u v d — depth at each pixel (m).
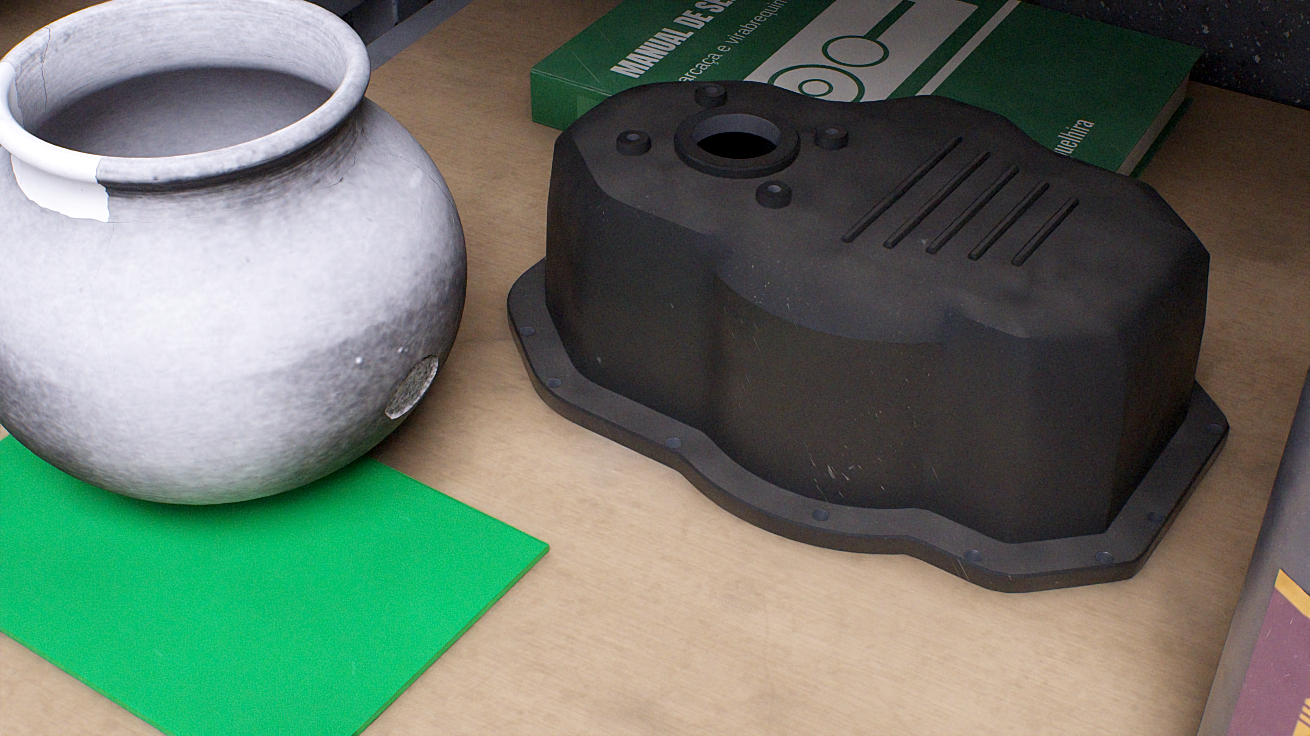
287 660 0.636
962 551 0.678
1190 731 0.621
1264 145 0.945
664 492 0.717
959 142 0.735
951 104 0.761
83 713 0.620
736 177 0.710
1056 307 0.645
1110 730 0.621
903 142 0.735
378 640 0.645
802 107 0.757
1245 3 0.983
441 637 0.647
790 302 0.659
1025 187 0.709
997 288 0.652
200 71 0.711
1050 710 0.628
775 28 0.973
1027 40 0.967
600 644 0.651
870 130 0.743
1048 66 0.944
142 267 0.598
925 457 0.681
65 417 0.612
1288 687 0.526
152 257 0.599
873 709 0.627
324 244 0.618
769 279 0.666
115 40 0.678
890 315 0.649
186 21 0.686
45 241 0.607
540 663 0.643
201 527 0.691
